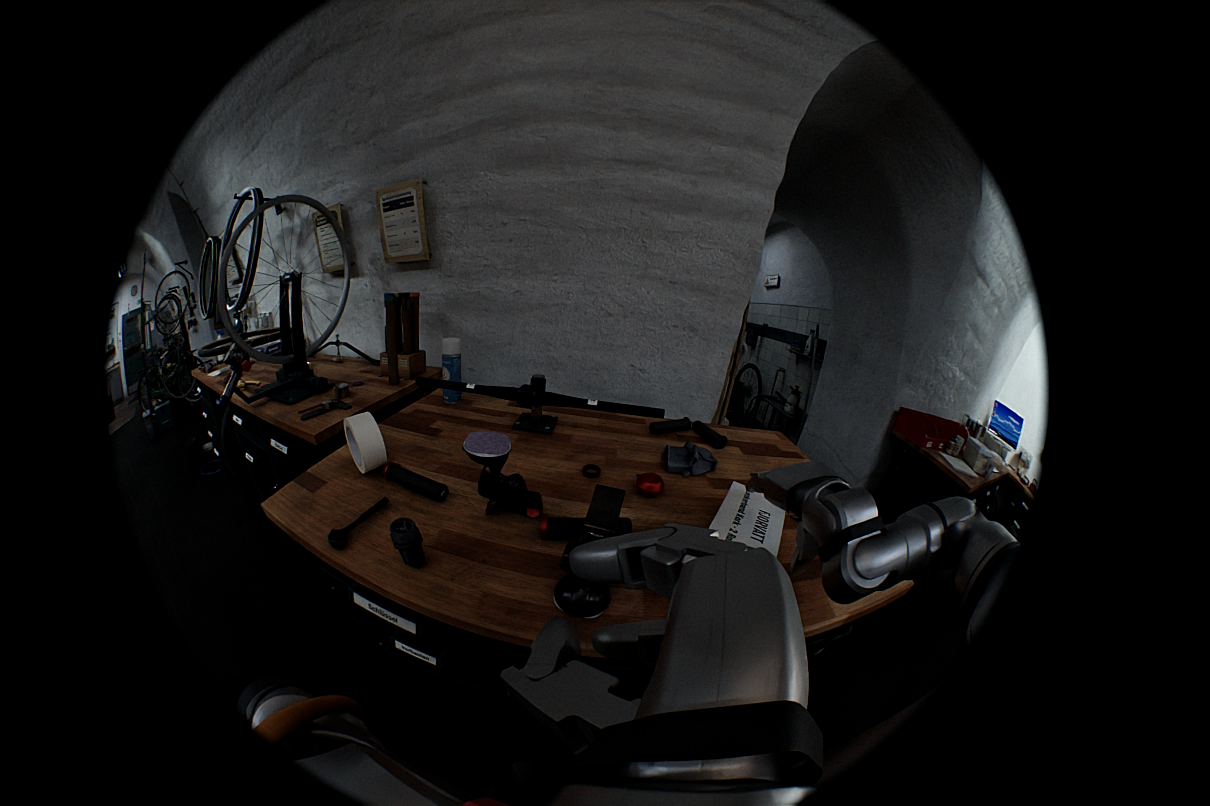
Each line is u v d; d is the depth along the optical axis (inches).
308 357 46.13
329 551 10.50
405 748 9.99
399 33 10.04
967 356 24.53
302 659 15.01
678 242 33.74
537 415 28.96
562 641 3.39
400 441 22.87
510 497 16.20
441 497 16.61
